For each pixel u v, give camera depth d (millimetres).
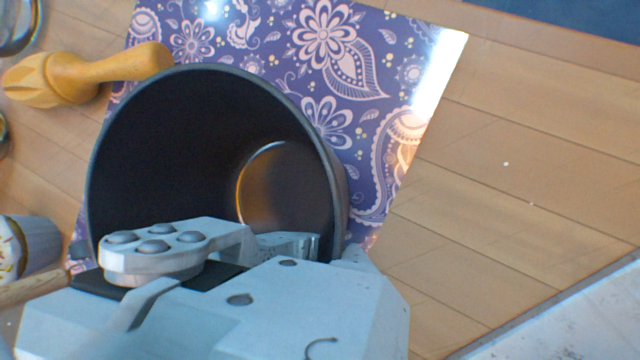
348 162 192
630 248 152
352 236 193
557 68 158
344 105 191
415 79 177
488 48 167
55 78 221
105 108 255
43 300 57
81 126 265
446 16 173
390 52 181
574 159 157
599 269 156
